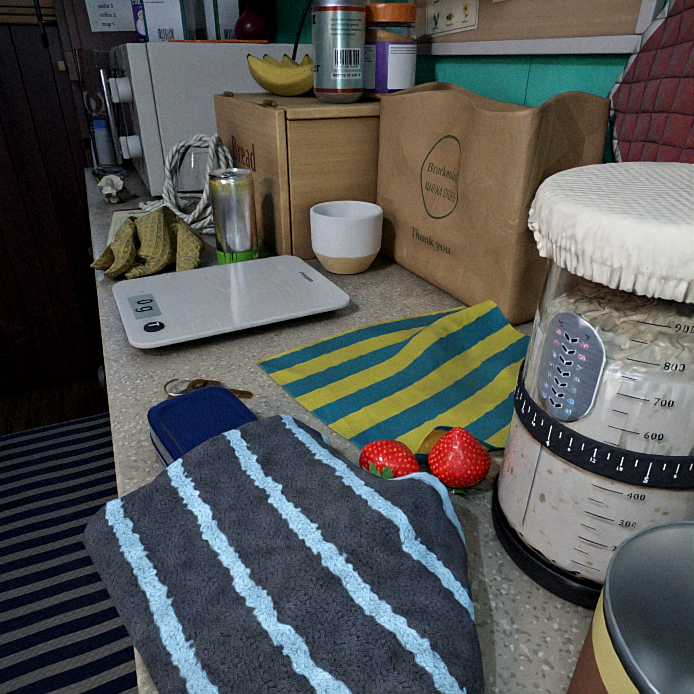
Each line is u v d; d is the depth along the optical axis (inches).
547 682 8.99
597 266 7.33
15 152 67.99
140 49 34.03
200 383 16.85
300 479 10.90
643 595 6.94
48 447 69.27
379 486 10.56
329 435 14.89
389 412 15.79
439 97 22.77
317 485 10.70
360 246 24.72
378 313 22.04
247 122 28.62
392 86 27.72
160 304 21.07
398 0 32.40
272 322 20.06
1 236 71.34
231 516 10.43
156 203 36.04
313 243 25.60
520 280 19.87
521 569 10.79
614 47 19.49
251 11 42.92
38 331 78.47
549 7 21.99
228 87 37.04
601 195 7.82
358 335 20.18
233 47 36.11
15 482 63.47
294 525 9.99
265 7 51.96
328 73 25.94
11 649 45.58
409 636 8.42
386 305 22.76
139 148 37.67
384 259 27.98
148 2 41.25
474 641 8.77
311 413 15.81
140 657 9.37
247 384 17.22
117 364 18.33
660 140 16.80
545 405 9.19
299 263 25.32
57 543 55.56
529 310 20.82
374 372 17.80
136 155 37.95
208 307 20.82
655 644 7.43
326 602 8.76
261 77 31.68
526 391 9.77
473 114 19.76
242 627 8.67
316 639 8.47
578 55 21.63
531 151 17.70
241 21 42.59
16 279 74.31
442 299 23.33
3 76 64.25
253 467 11.34
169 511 10.62
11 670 44.02
